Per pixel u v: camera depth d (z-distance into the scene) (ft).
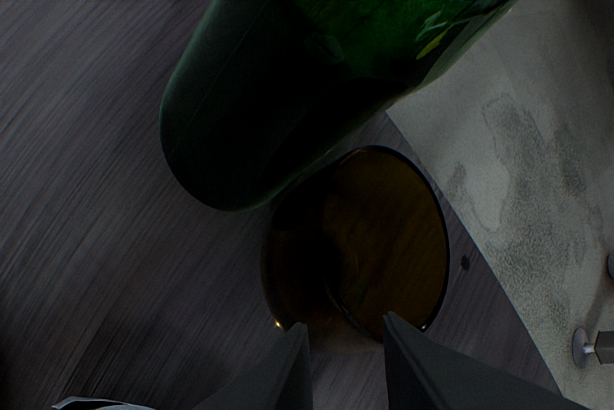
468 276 1.239
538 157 4.667
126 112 0.826
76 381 0.805
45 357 0.776
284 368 0.289
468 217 4.130
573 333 4.921
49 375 0.780
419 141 3.866
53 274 0.778
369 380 1.096
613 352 4.504
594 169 5.279
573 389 4.925
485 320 1.270
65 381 0.795
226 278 0.937
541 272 4.638
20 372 0.753
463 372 0.244
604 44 5.765
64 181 0.777
